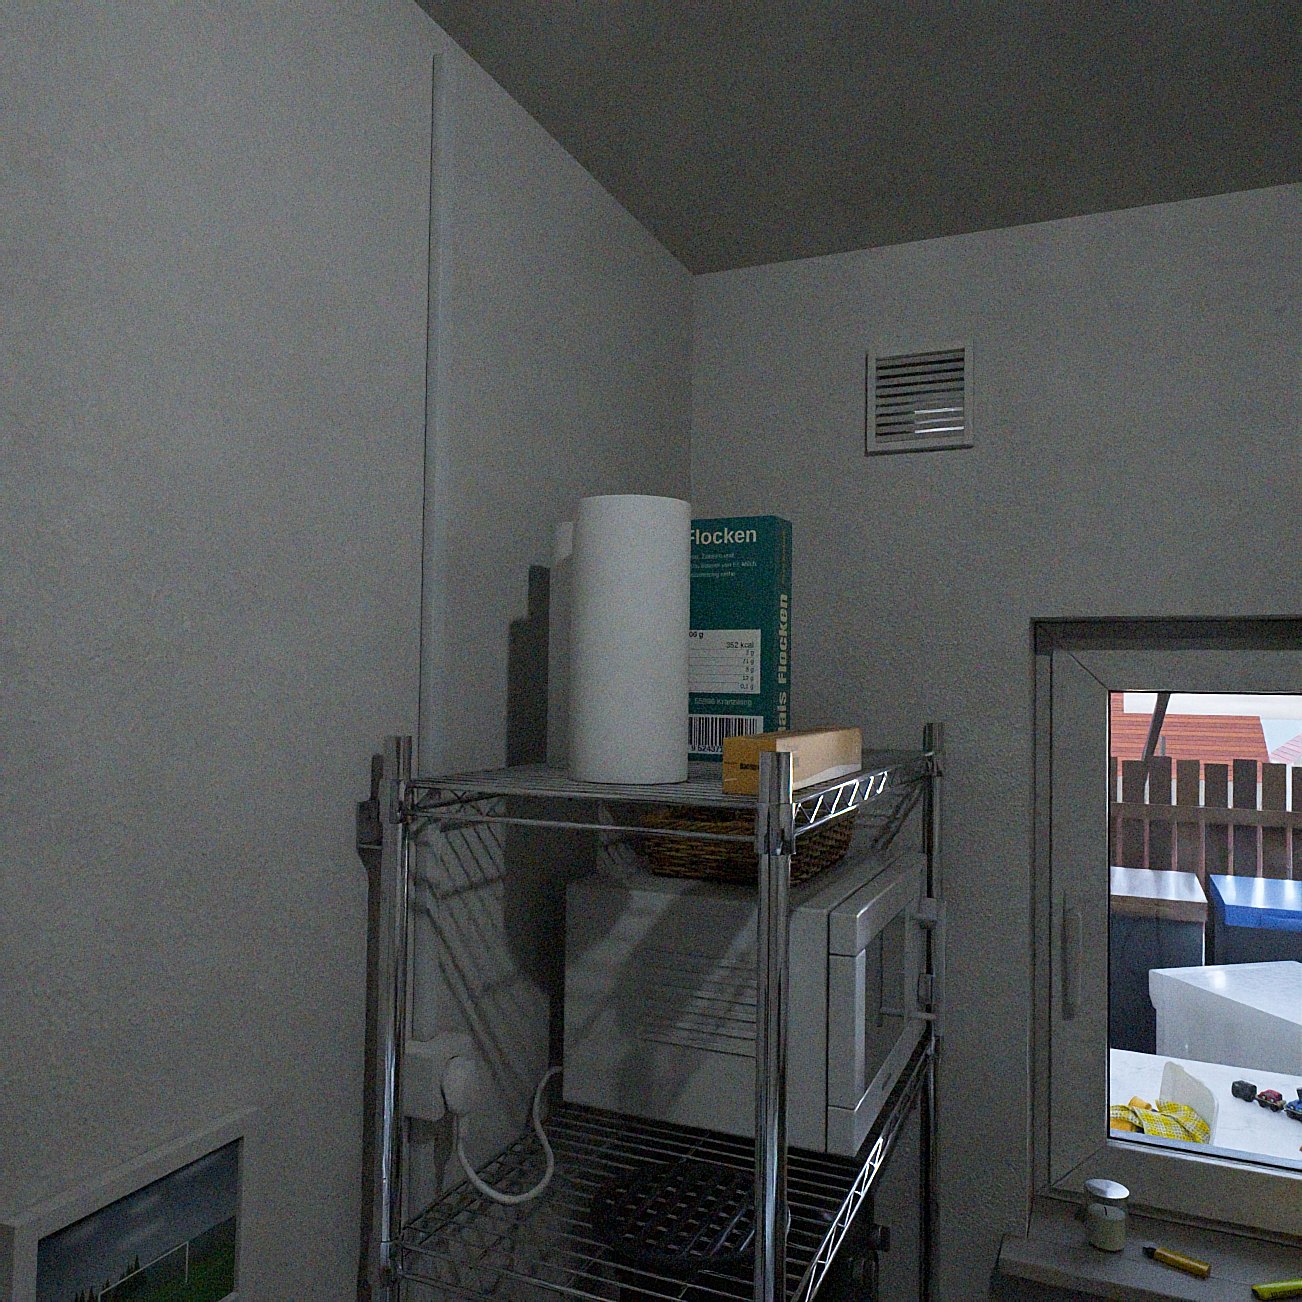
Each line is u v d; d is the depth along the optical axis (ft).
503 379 3.830
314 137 2.925
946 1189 4.880
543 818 4.104
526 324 3.979
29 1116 2.162
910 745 5.014
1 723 2.106
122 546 2.362
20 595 2.142
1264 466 4.455
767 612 3.964
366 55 3.127
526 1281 2.842
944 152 4.234
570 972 3.930
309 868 2.912
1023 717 4.812
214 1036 2.606
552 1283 2.819
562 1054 4.249
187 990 2.530
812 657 5.222
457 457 3.563
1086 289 4.764
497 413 3.793
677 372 5.350
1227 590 4.495
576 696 3.156
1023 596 4.829
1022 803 4.801
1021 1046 4.769
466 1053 3.374
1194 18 3.366
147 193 2.421
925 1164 4.842
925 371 5.258
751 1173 4.527
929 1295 4.809
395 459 3.257
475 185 3.661
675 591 3.135
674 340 5.313
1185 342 4.592
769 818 2.569
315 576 2.932
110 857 2.335
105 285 2.321
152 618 2.436
